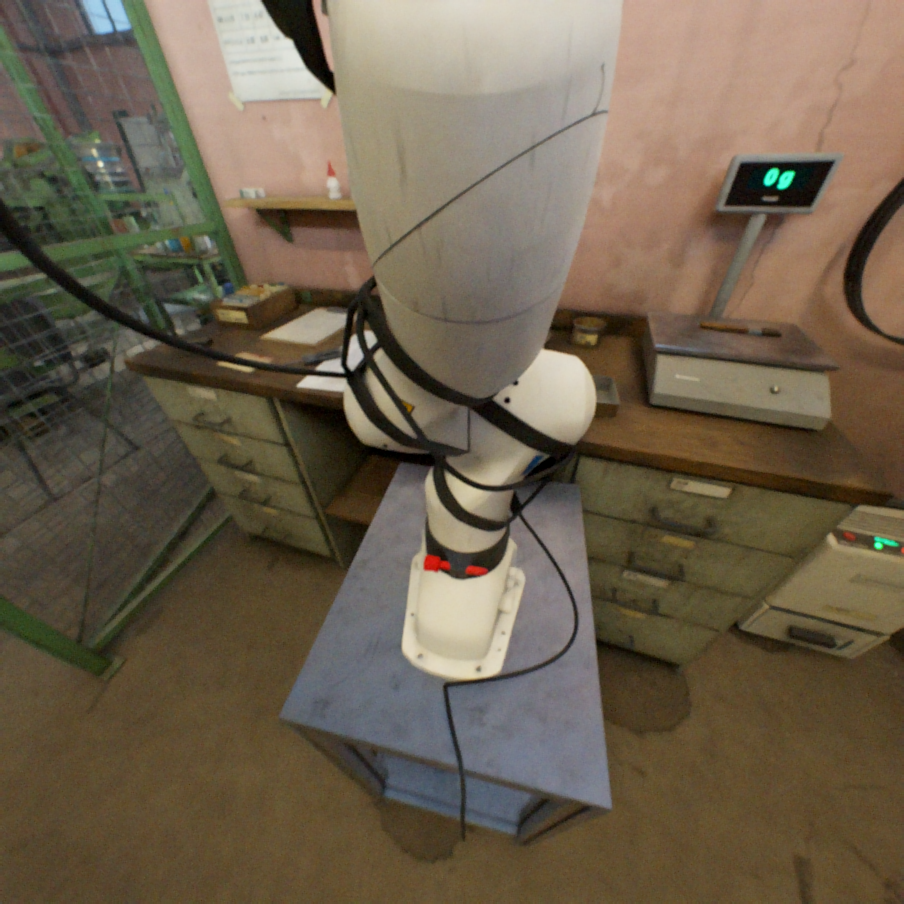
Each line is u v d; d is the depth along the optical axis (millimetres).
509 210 120
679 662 1020
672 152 790
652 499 698
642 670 1104
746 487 619
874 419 984
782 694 1049
